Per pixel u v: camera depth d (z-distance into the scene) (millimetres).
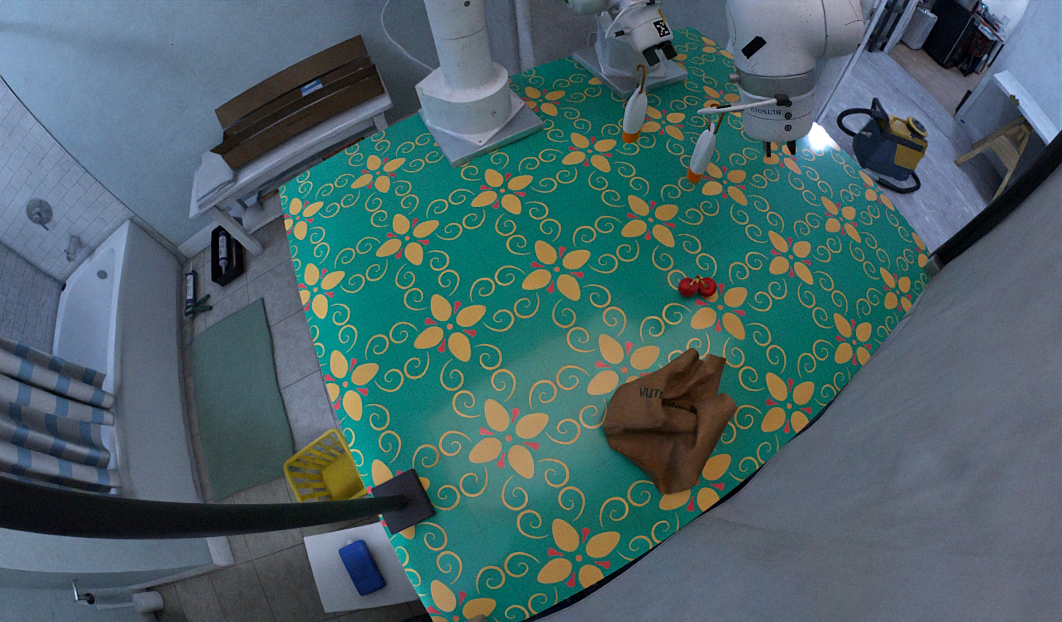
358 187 607
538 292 514
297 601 1062
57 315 1090
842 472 248
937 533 105
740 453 418
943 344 268
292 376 1422
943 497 123
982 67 2763
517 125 619
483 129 600
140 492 867
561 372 471
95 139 896
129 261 1229
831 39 216
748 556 230
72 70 615
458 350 487
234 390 1395
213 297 1597
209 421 1338
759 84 278
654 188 575
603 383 463
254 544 1144
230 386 1403
